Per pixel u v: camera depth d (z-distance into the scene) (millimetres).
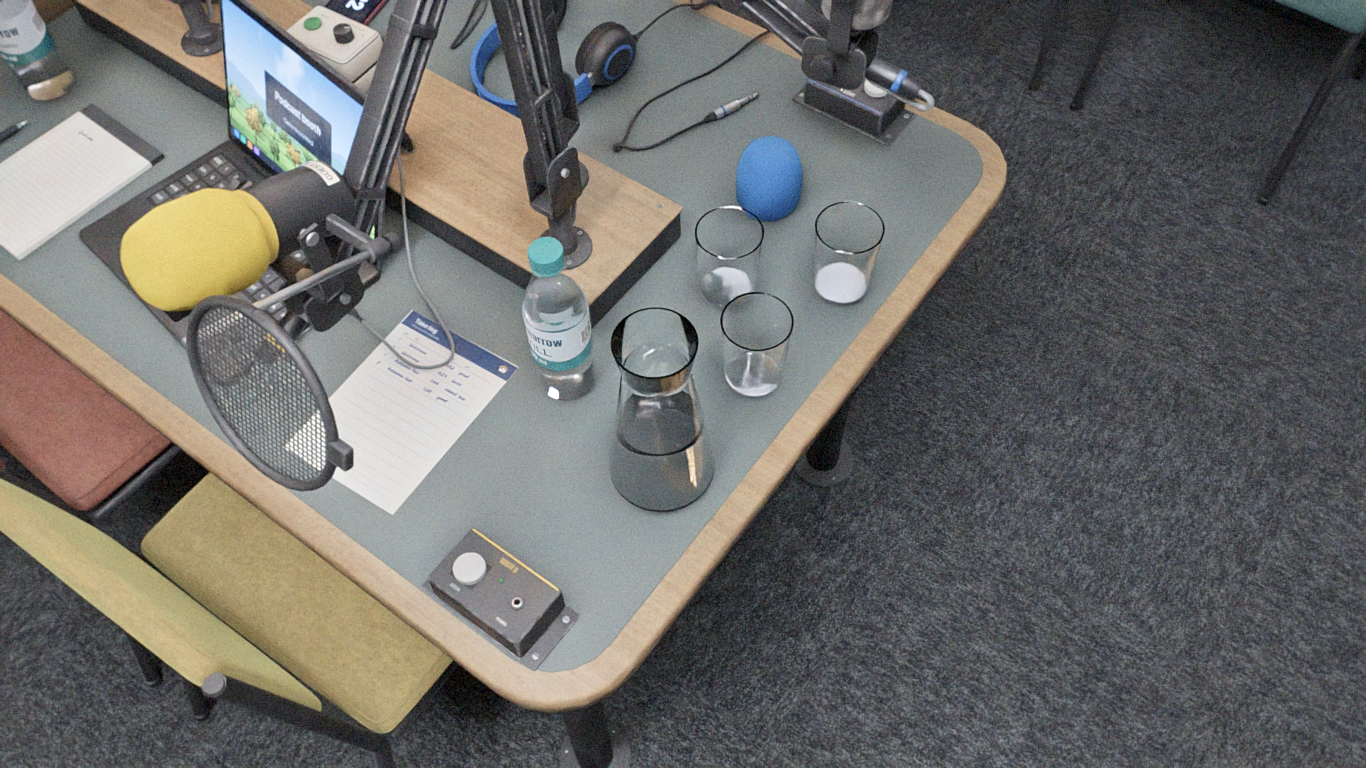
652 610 1085
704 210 1364
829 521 1953
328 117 1241
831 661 1816
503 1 960
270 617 1389
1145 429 2042
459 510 1147
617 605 1088
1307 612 1846
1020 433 2042
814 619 1855
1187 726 1749
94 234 1342
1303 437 2027
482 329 1272
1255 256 2257
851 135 1429
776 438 1188
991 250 2278
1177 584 1877
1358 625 1833
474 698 1793
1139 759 1723
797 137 1429
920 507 1964
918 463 2012
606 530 1132
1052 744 1737
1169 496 1967
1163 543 1918
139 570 1165
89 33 1564
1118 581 1882
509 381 1233
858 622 1851
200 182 1382
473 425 1203
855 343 1253
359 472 1172
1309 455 2006
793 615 1860
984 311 2194
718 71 1498
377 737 1323
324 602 1395
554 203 1172
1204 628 1835
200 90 1484
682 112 1457
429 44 904
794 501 1975
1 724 1784
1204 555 1905
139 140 1436
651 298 1292
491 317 1281
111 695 1807
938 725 1757
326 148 1270
